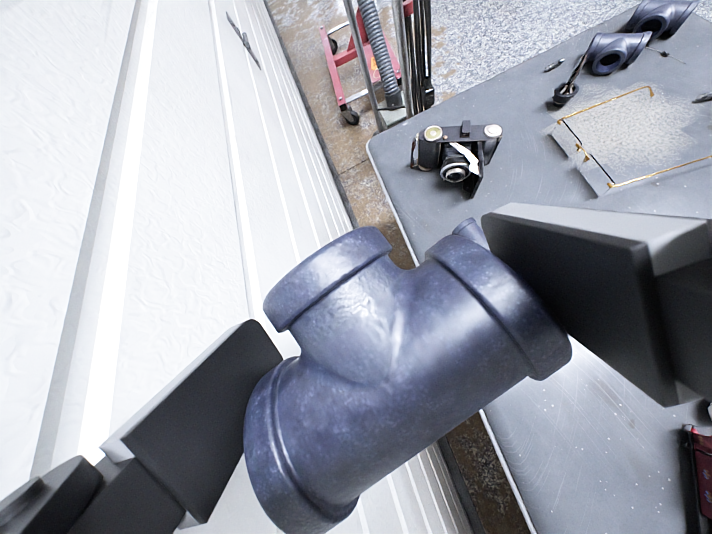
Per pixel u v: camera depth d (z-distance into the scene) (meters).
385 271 0.052
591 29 0.410
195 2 0.388
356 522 0.195
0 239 0.083
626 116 0.341
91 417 0.087
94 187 0.120
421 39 0.511
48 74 0.123
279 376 0.058
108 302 0.107
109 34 0.176
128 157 0.149
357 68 1.405
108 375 0.095
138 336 0.109
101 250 0.114
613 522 0.220
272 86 0.708
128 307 0.111
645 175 0.309
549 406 0.261
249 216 0.250
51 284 0.090
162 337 0.119
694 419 0.226
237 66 0.454
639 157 0.318
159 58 0.223
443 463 0.631
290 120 0.761
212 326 0.149
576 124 0.359
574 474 0.238
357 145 1.191
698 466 0.208
